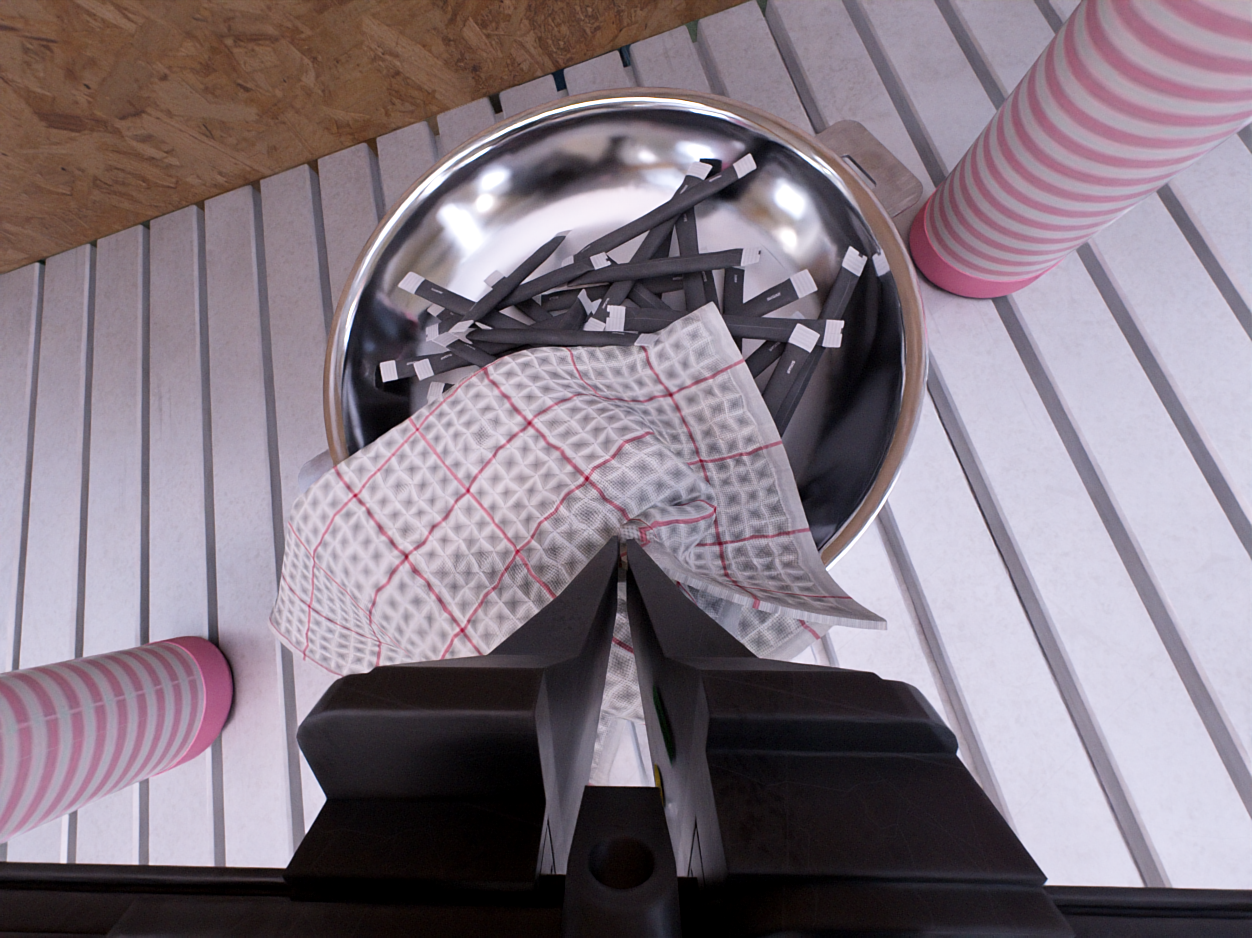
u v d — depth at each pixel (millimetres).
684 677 56
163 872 51
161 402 280
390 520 169
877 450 166
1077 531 190
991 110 234
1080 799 173
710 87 278
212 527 263
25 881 51
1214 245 205
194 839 222
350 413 203
